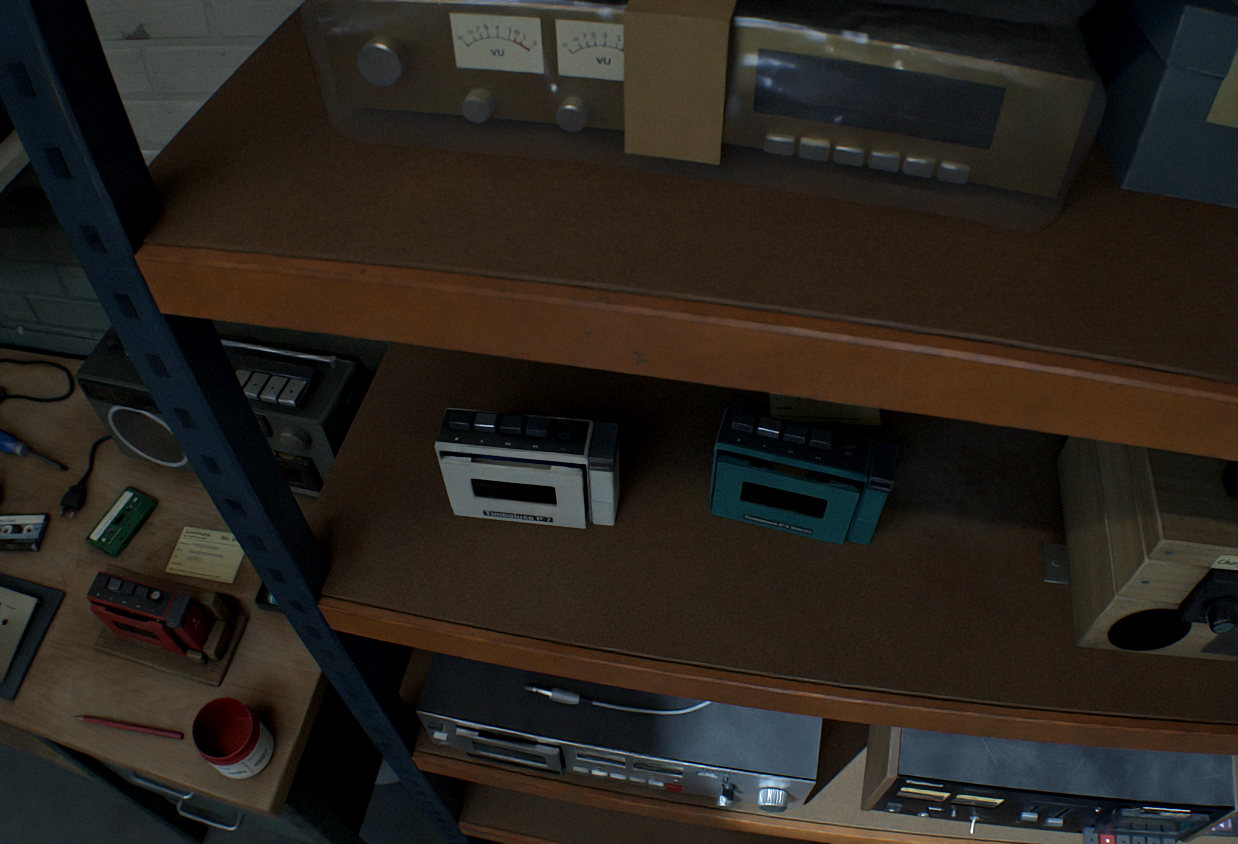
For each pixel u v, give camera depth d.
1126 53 0.453
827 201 0.453
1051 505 0.783
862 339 0.392
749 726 0.935
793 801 0.951
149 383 0.528
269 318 0.457
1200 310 0.403
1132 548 0.612
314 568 0.721
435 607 0.730
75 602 1.100
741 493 0.797
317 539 0.772
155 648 1.052
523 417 0.726
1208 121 0.421
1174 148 0.439
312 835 1.159
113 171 0.412
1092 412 0.393
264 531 0.646
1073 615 0.706
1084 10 0.513
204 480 0.607
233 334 1.296
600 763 0.959
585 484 0.748
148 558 1.147
